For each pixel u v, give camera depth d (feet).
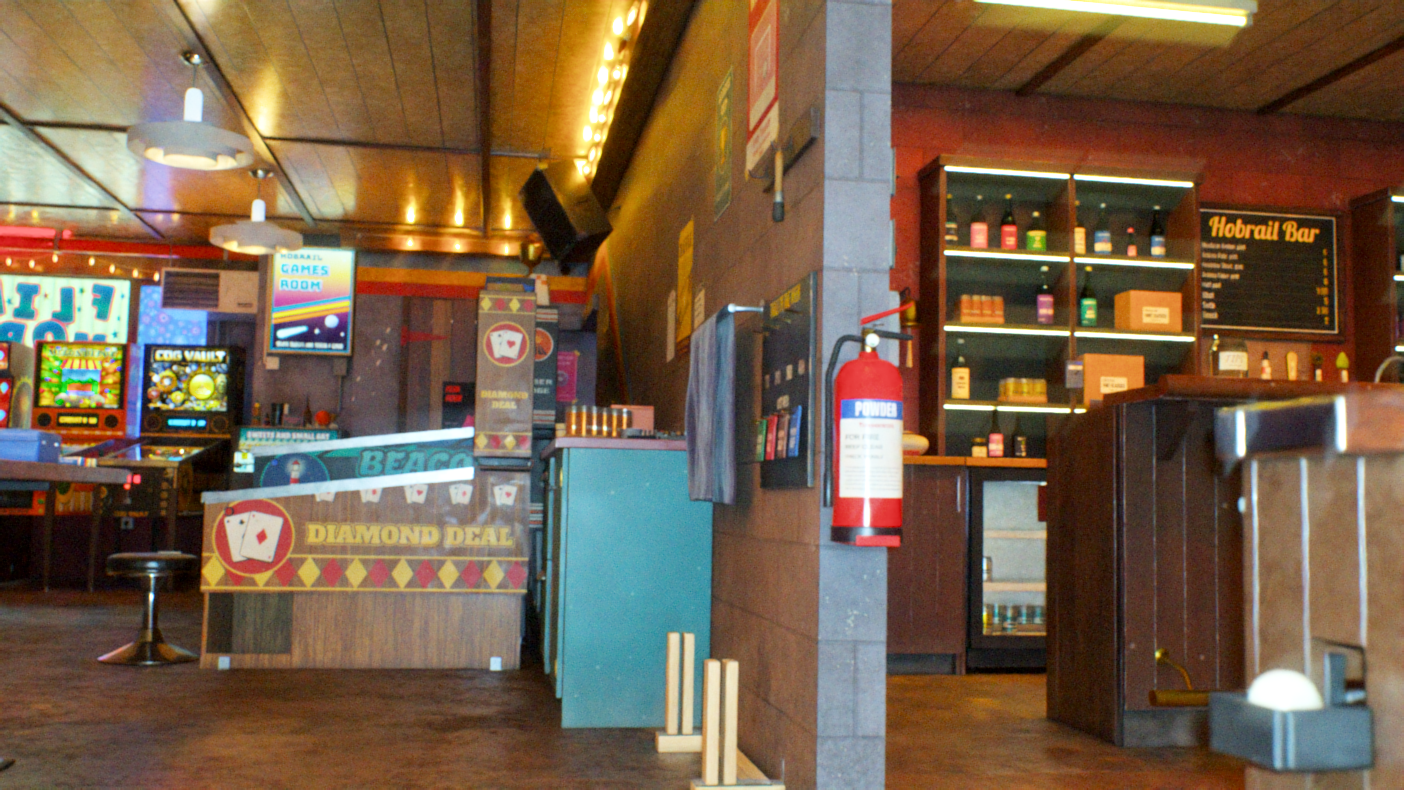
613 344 25.721
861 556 9.187
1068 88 20.616
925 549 17.940
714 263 13.990
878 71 9.493
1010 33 18.292
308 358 32.969
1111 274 20.816
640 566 13.340
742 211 12.474
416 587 17.463
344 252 32.913
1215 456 12.984
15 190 29.018
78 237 34.256
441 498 17.609
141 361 35.168
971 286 20.400
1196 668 12.770
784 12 10.886
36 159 26.270
